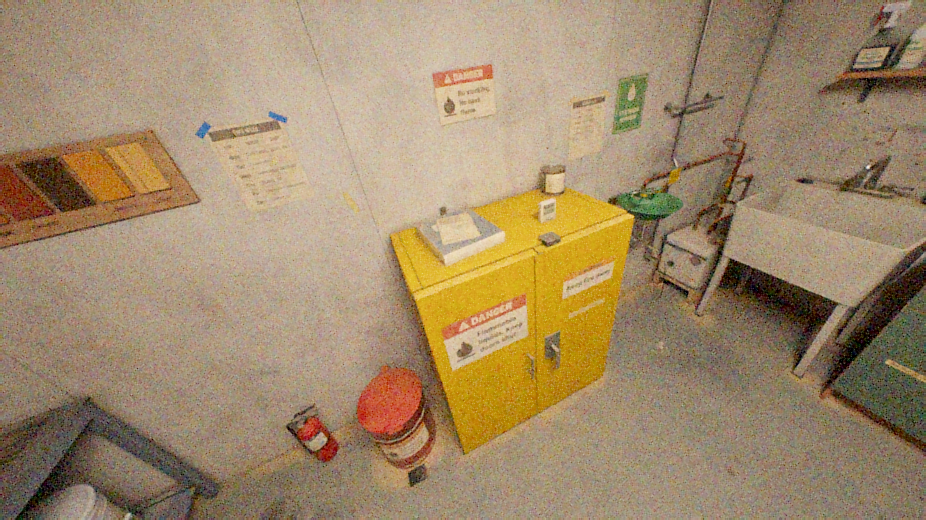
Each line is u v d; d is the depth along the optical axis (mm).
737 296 2062
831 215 1537
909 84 1274
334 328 1334
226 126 864
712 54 1501
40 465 862
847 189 1483
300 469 1494
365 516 1292
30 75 683
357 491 1377
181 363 1127
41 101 707
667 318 1984
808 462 1239
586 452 1383
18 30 649
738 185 1979
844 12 1370
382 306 1386
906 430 1193
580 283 1135
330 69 902
